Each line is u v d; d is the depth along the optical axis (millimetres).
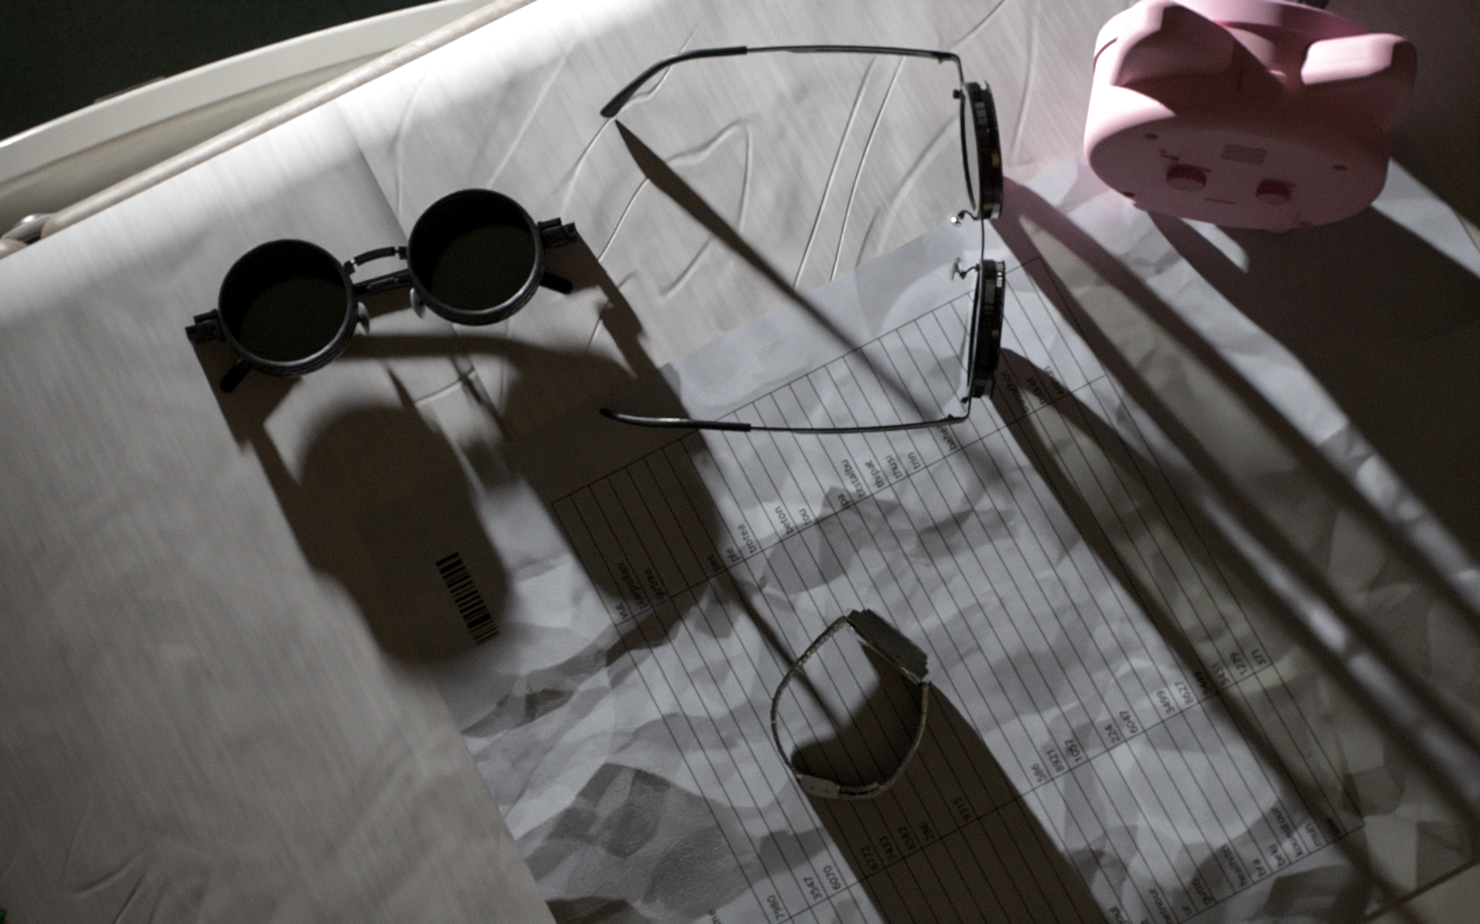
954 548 1083
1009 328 1102
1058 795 1062
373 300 1106
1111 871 1055
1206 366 1098
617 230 1112
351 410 1096
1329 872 1055
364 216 1114
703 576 1081
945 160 1118
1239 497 1087
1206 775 1063
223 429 1095
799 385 1097
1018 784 1063
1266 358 1099
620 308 1105
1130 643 1074
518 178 1117
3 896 1055
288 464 1092
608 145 1120
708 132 1121
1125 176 1069
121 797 1063
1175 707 1069
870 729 1067
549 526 1085
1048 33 1130
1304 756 1065
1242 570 1080
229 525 1086
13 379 1099
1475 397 1095
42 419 1096
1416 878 1054
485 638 1076
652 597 1079
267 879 1056
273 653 1075
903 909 1053
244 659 1075
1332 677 1071
